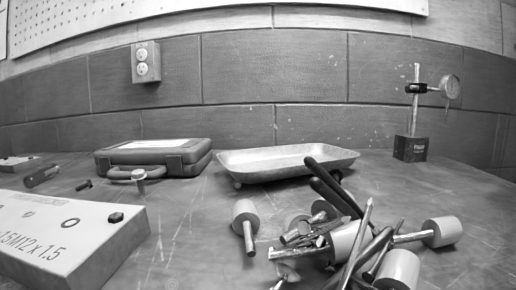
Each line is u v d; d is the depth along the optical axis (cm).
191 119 57.7
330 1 46.7
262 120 57.0
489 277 10.8
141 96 56.6
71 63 54.4
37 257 9.9
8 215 13.9
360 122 56.0
